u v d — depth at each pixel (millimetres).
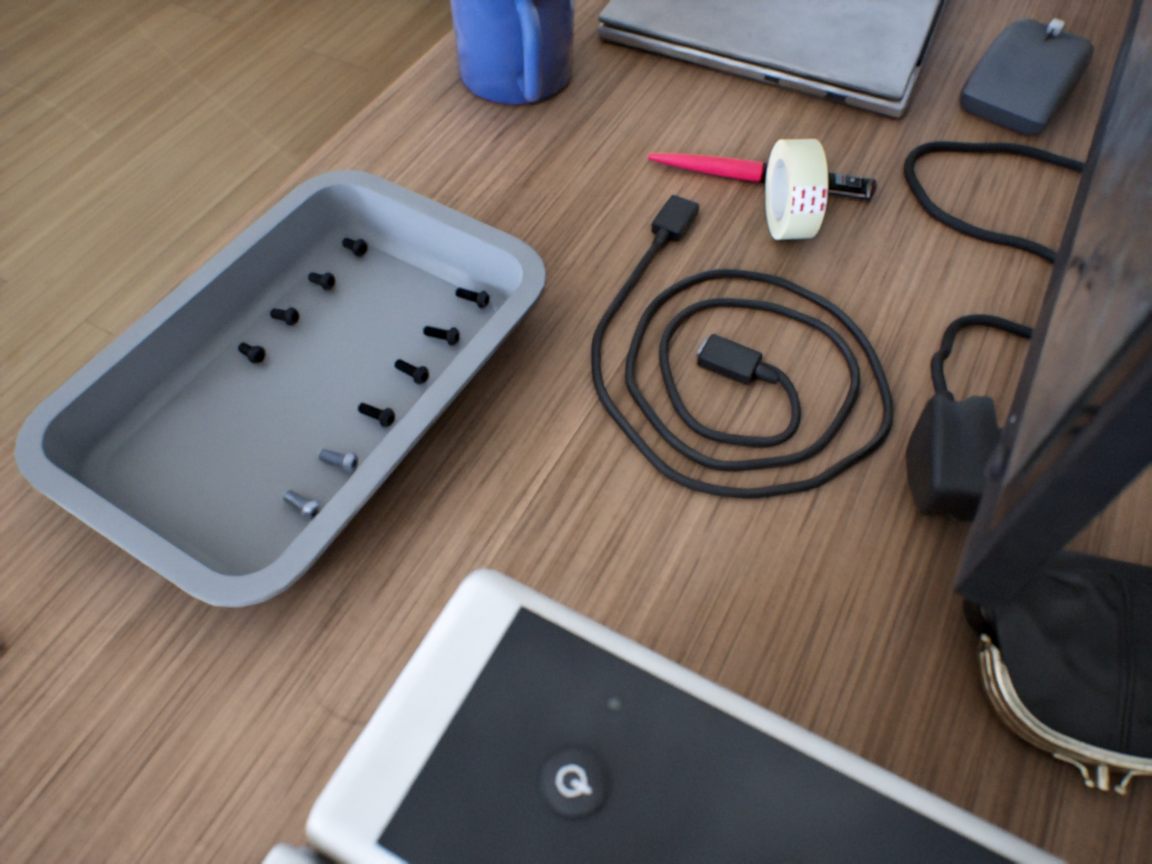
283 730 351
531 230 516
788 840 204
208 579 350
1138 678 336
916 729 353
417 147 558
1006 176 548
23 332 1435
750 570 392
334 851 205
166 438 428
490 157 553
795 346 467
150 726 351
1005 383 454
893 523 406
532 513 408
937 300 487
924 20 611
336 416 436
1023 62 564
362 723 352
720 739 218
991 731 352
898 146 563
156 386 438
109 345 418
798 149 474
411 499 412
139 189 1637
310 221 487
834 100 585
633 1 621
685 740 217
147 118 1759
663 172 546
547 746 216
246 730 350
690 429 436
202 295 442
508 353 462
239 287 461
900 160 555
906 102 572
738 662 368
